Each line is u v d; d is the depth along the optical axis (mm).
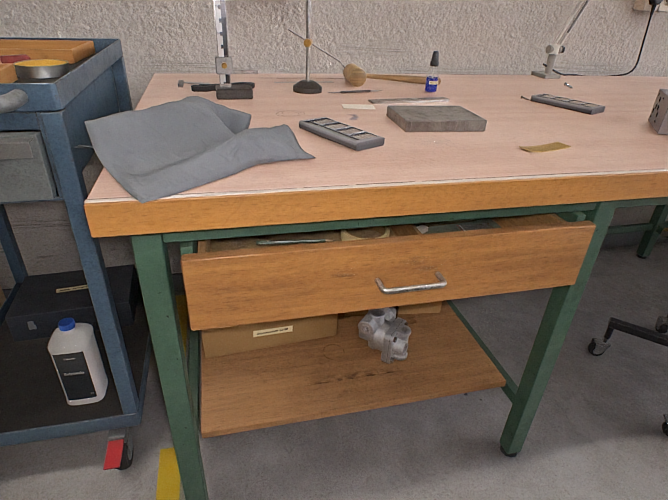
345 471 1065
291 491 1017
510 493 1033
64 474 1029
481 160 702
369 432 1162
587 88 1331
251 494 1007
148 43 1256
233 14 1270
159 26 1242
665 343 1315
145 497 991
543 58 1557
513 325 1564
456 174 643
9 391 1062
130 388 946
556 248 747
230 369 1074
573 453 1130
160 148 634
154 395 1237
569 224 739
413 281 708
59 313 1199
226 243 842
